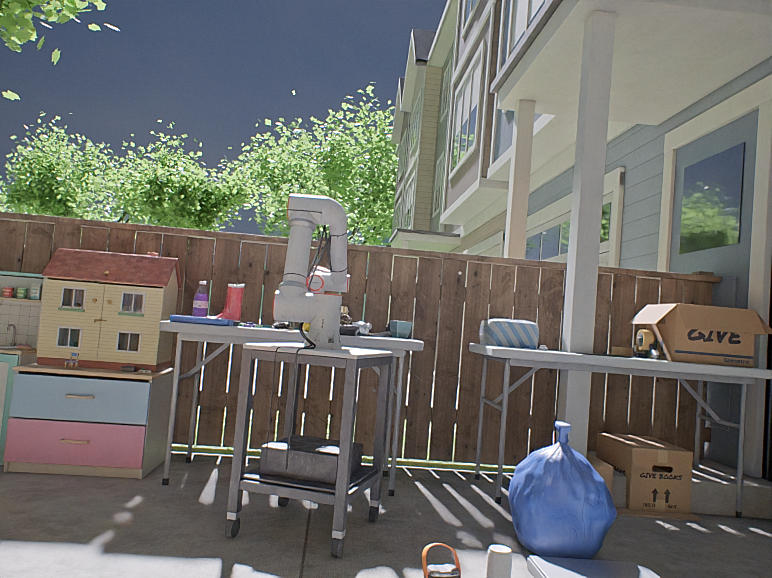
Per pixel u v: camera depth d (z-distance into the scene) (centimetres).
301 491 224.3
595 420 381.7
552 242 708.9
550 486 237.3
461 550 237.3
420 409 373.9
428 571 171.6
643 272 387.1
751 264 360.5
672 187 457.3
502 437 308.2
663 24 340.1
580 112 335.5
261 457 238.2
